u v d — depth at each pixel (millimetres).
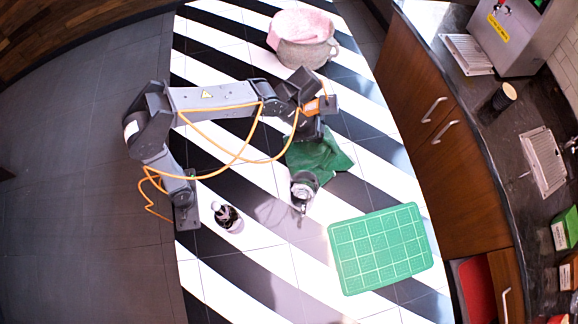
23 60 1940
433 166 997
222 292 679
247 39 1065
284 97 583
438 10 922
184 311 1263
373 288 674
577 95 564
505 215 613
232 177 819
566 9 387
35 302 1164
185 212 766
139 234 1438
